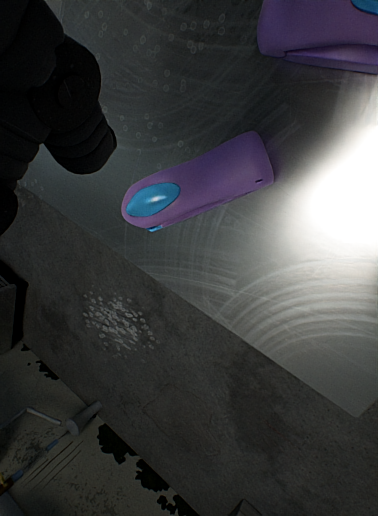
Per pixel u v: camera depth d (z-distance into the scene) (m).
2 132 0.054
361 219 0.202
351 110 0.189
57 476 1.600
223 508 1.547
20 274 1.964
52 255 1.731
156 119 0.261
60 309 1.832
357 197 0.200
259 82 0.212
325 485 1.202
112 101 0.280
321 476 1.201
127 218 0.232
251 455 1.359
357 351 0.226
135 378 1.636
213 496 1.562
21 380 1.958
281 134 0.214
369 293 0.211
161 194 0.208
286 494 1.314
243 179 0.204
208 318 1.283
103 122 0.073
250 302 0.261
